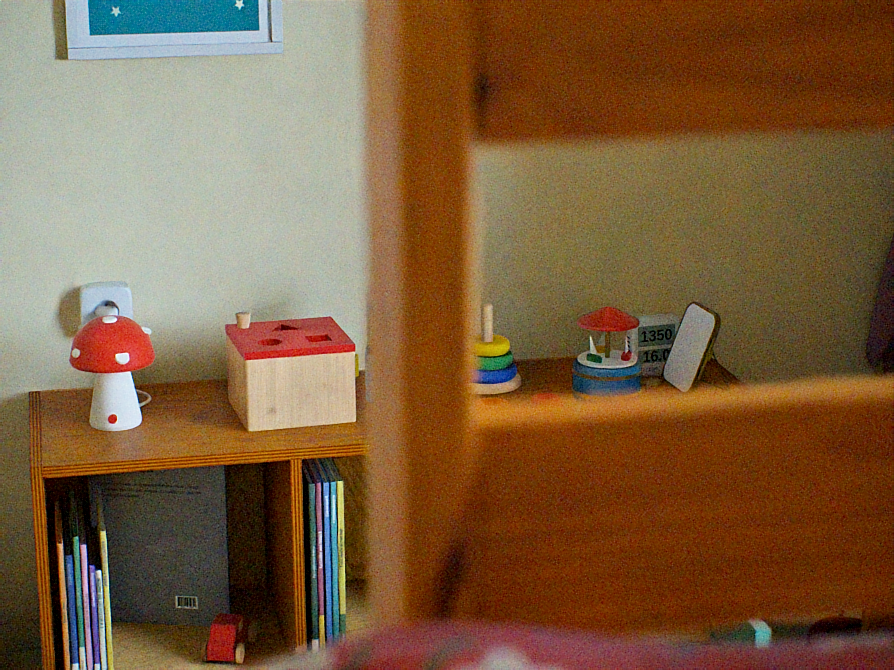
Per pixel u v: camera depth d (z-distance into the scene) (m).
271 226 3.149
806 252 3.360
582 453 0.706
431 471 0.688
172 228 3.115
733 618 0.737
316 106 3.113
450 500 0.692
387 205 0.679
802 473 0.727
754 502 0.726
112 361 2.866
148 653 3.028
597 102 0.672
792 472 0.726
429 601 0.701
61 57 3.009
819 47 0.684
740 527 0.727
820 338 3.409
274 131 3.109
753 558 0.732
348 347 2.919
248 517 3.245
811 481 0.729
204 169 3.101
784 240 3.345
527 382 3.152
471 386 0.683
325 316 3.208
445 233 0.666
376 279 0.711
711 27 0.674
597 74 0.670
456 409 0.684
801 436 0.723
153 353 2.925
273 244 3.157
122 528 3.099
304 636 2.920
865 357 3.437
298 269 3.177
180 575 3.107
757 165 3.299
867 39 0.687
